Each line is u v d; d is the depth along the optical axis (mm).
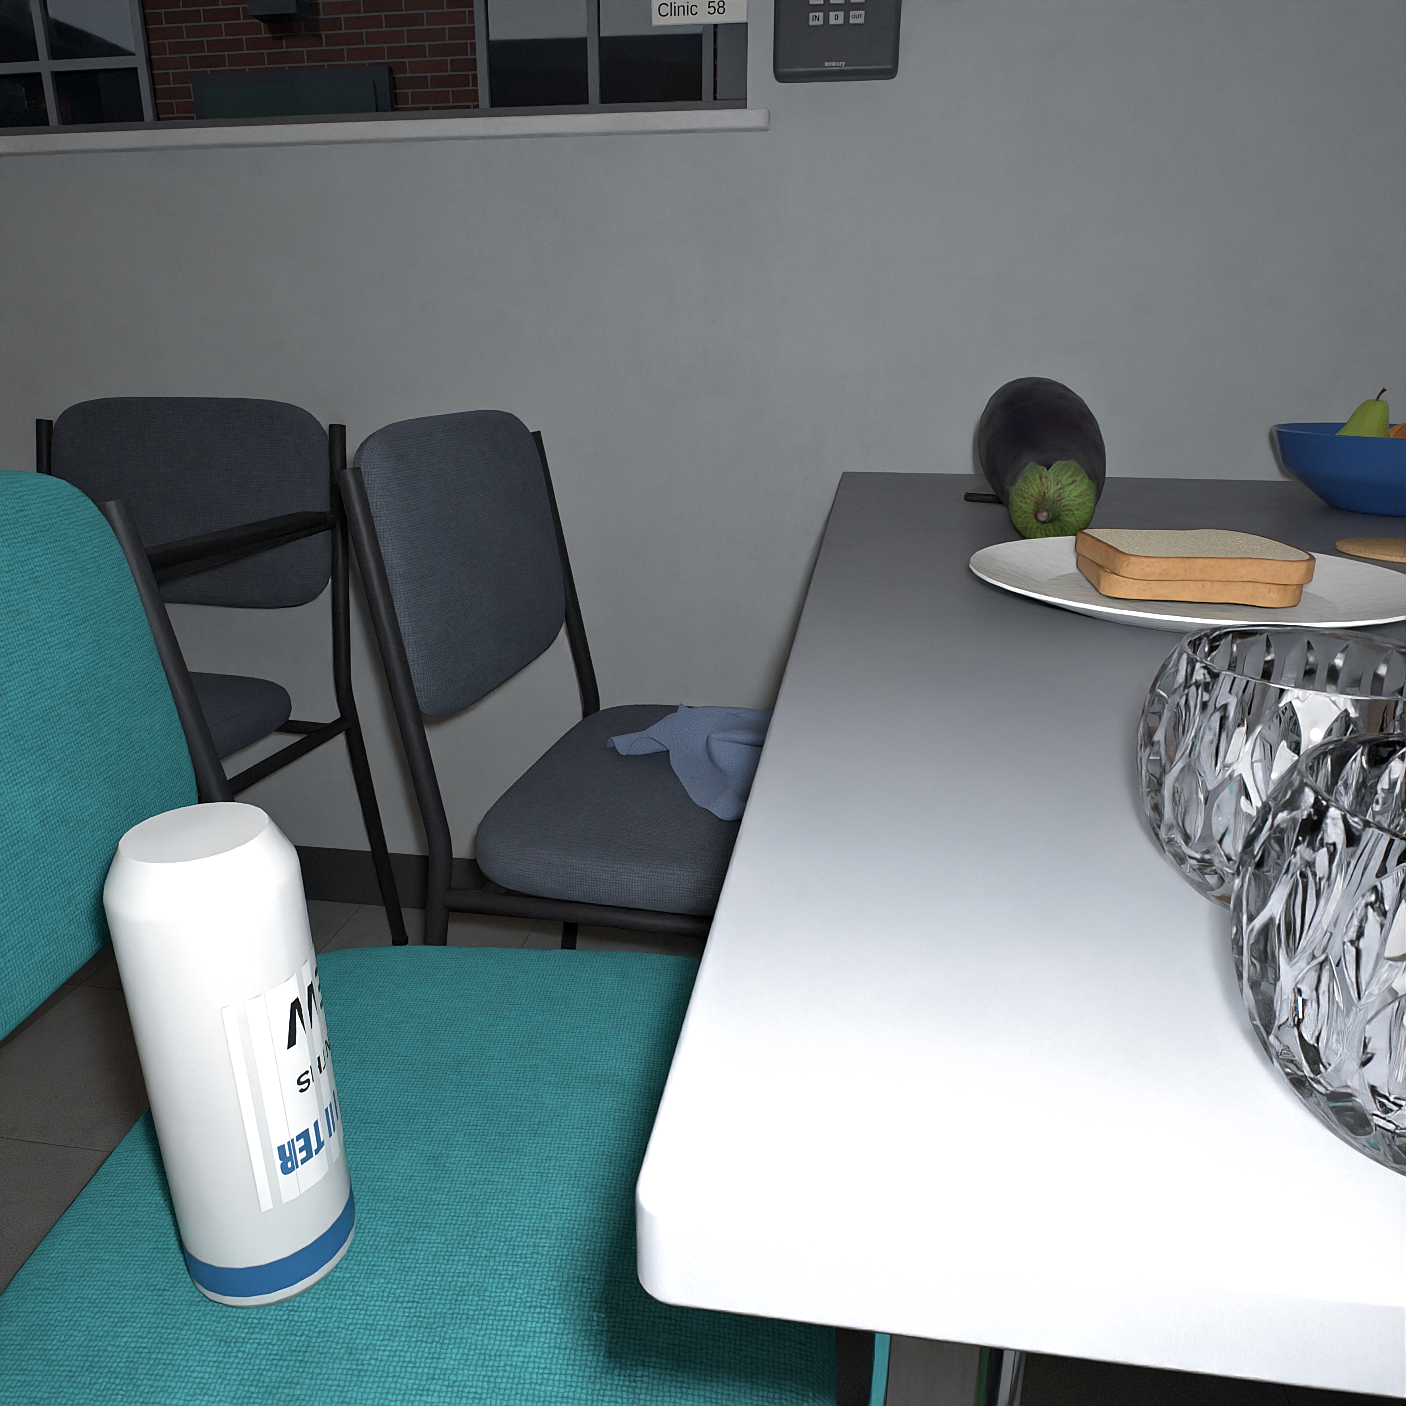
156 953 438
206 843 451
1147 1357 190
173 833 460
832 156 1341
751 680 1575
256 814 478
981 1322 193
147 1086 477
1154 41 1250
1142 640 578
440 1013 737
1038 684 502
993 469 937
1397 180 1255
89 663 651
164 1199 577
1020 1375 272
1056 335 1366
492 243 1438
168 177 1477
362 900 1799
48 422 1561
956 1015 253
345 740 1712
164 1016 449
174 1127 471
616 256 1419
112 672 674
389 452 965
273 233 1479
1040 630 598
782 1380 487
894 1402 275
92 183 1496
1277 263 1301
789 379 1434
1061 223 1325
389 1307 509
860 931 289
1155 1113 220
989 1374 262
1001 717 457
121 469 1516
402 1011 739
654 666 1591
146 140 1442
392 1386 472
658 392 1466
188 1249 503
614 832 1019
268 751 1741
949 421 1419
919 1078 231
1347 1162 207
